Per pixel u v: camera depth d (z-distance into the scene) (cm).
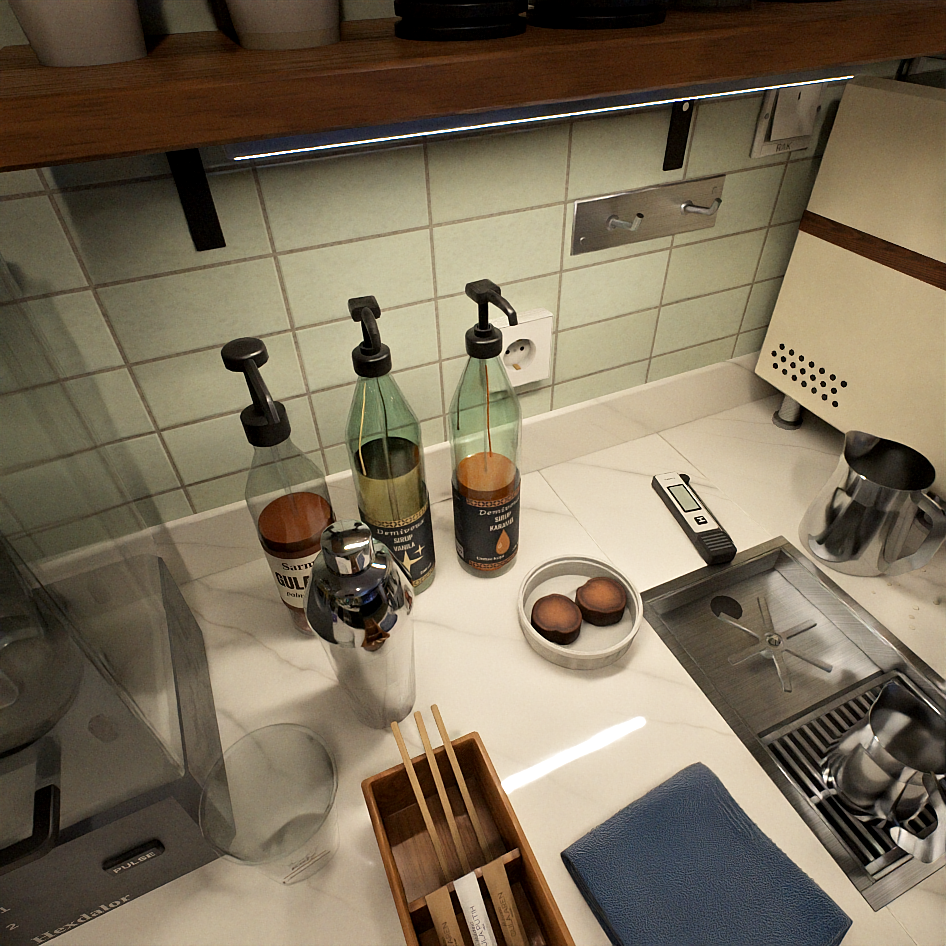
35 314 50.4
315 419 67.4
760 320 87.5
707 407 92.8
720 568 71.8
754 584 74.1
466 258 63.1
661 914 45.3
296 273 57.0
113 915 47.8
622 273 72.5
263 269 55.6
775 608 71.4
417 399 71.3
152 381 57.6
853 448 70.7
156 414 59.7
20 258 47.8
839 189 69.7
